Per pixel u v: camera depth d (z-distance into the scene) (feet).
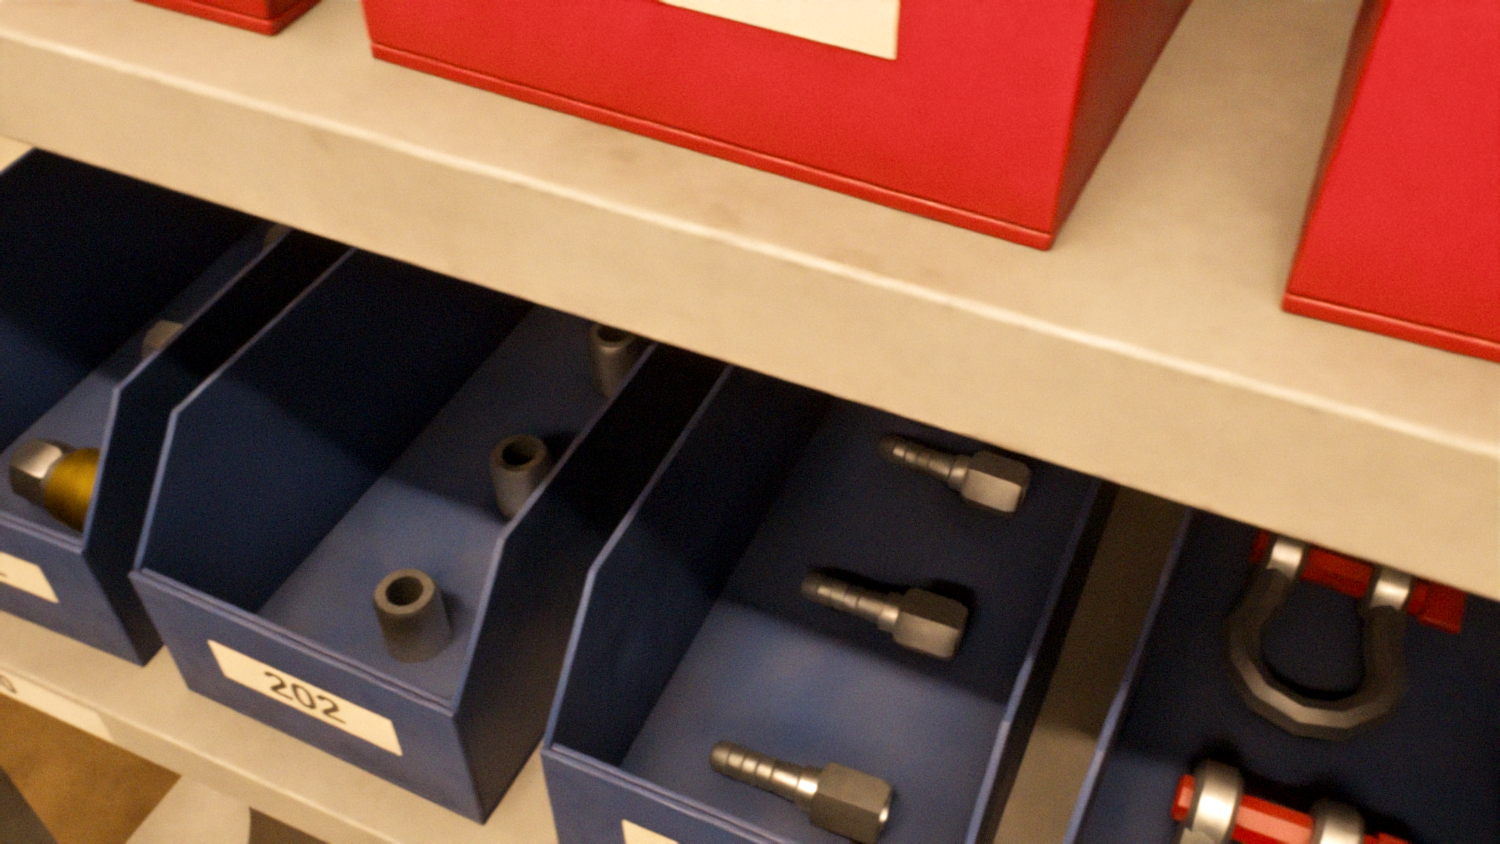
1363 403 0.719
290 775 1.837
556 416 2.279
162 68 0.956
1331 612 1.988
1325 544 0.781
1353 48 0.858
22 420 2.252
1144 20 0.843
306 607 2.012
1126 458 0.802
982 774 1.811
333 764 1.847
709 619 1.989
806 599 2.012
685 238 0.837
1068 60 0.720
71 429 2.269
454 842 1.767
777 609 2.000
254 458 1.891
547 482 1.640
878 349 0.829
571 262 0.895
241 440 1.854
